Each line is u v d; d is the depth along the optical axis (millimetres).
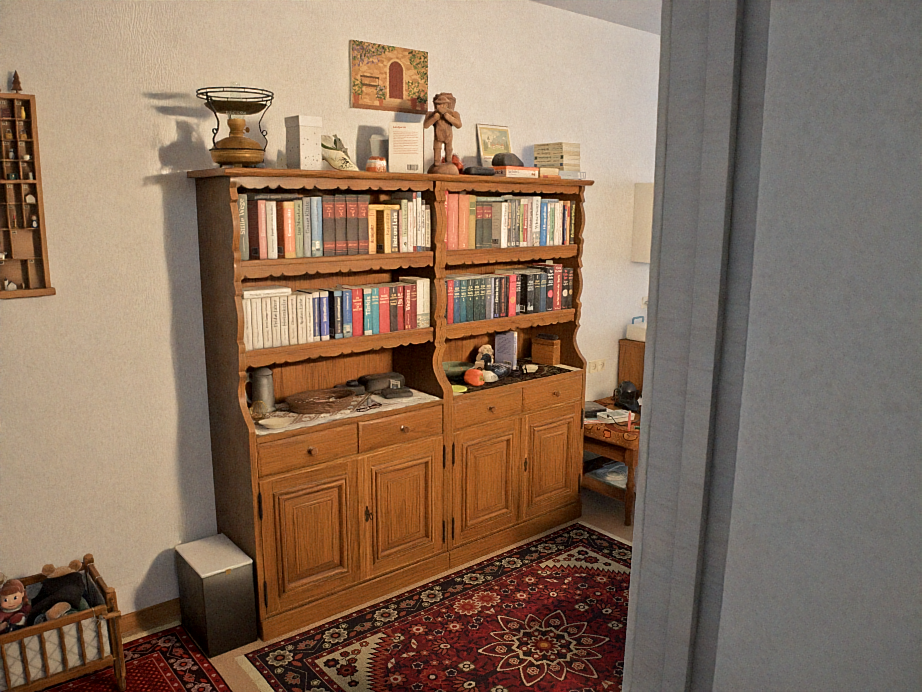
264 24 2670
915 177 499
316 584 2745
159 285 2577
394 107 3066
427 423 2982
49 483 2436
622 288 4288
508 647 2613
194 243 2635
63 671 2196
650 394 757
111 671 2432
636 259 4267
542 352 3663
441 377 3053
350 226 2699
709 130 654
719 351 684
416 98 3130
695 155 682
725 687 671
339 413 2792
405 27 3062
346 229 2699
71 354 2421
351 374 3151
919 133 493
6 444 2331
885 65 504
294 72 2777
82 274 2406
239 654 2557
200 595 2500
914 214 502
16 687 2110
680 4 673
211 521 2845
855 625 568
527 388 3335
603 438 3640
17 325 2301
